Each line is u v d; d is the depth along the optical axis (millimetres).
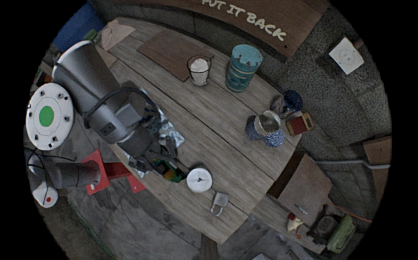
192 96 422
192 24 393
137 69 442
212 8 263
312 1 85
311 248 654
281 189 527
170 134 399
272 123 298
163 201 368
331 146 403
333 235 435
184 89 426
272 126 297
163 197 370
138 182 1144
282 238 1058
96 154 554
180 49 441
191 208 366
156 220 1098
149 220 1095
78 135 1225
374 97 118
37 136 63
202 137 400
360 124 214
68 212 935
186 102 418
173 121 408
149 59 450
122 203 1115
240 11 230
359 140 246
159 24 487
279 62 323
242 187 377
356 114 212
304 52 231
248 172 384
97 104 141
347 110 238
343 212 655
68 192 1091
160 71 439
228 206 368
